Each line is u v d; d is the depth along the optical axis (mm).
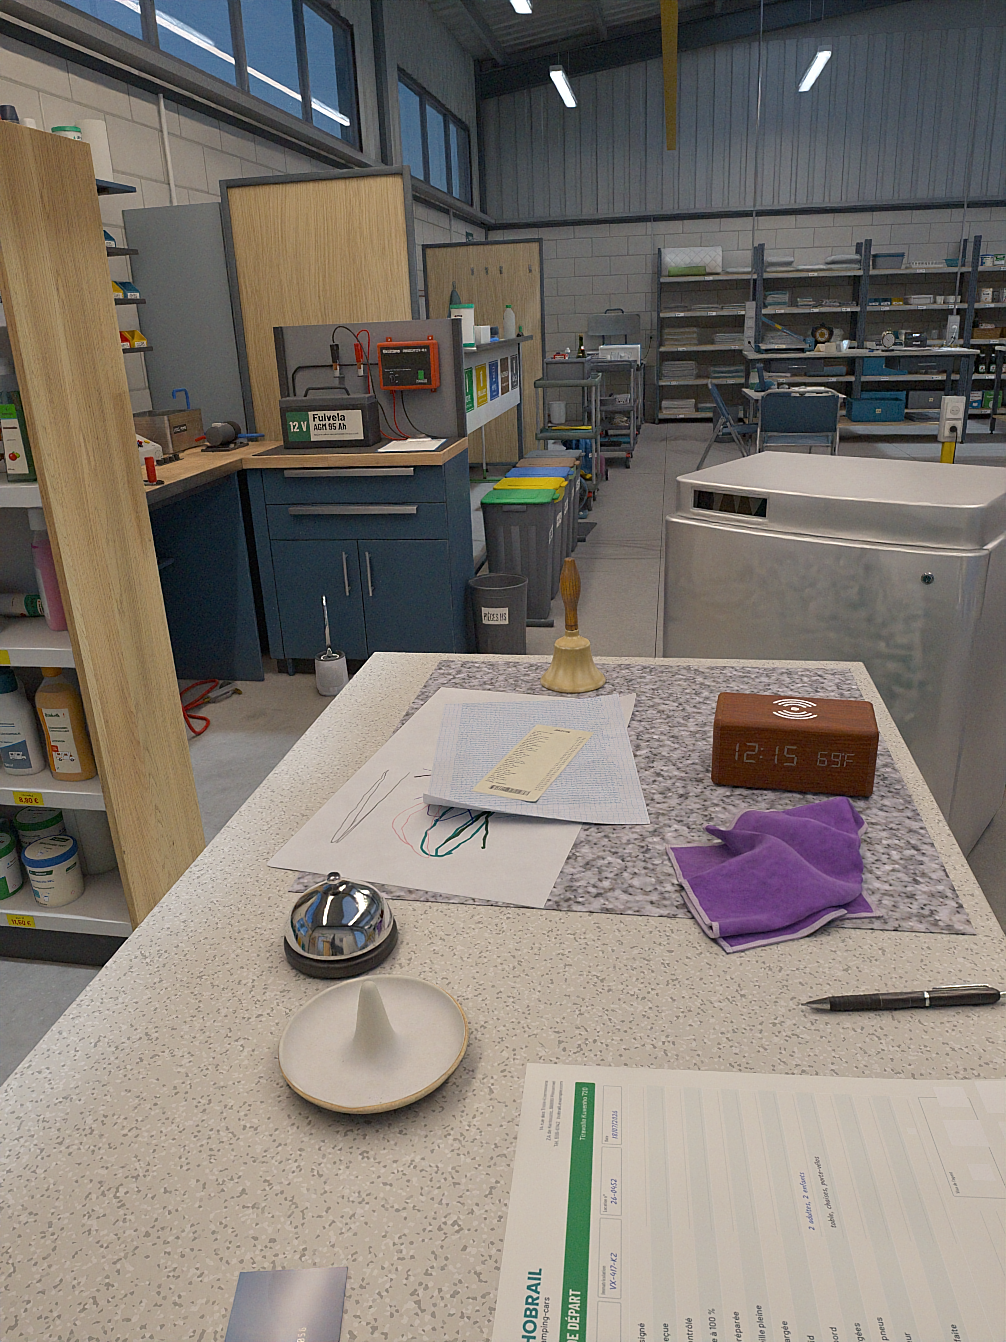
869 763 866
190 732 3387
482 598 3797
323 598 3572
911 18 10403
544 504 4208
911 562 1931
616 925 719
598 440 7089
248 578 3691
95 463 1863
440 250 7716
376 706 1147
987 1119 528
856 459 2465
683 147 11256
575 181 11596
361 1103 553
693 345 11542
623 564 5374
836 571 2026
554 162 11553
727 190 11361
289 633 3805
